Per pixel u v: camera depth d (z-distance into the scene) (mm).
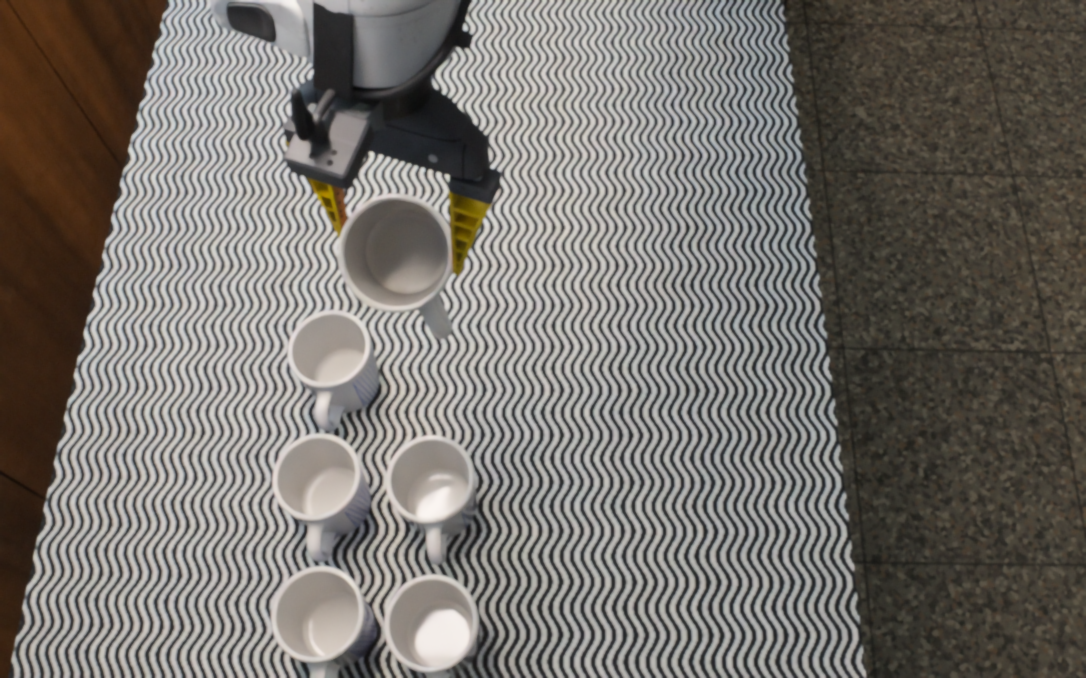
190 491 981
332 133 507
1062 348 1829
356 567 944
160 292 1082
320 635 910
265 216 1123
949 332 1849
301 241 1107
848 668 894
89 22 1495
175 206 1132
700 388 1019
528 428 1004
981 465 1733
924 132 2054
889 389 1801
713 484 974
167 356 1048
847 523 953
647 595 927
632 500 968
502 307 1065
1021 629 1607
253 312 1069
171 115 1191
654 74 1202
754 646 904
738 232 1100
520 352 1041
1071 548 1663
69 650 913
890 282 1899
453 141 564
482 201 601
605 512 964
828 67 2135
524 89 1195
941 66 2132
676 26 1235
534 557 946
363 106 524
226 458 996
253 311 1069
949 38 2167
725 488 972
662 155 1148
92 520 969
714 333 1046
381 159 1154
